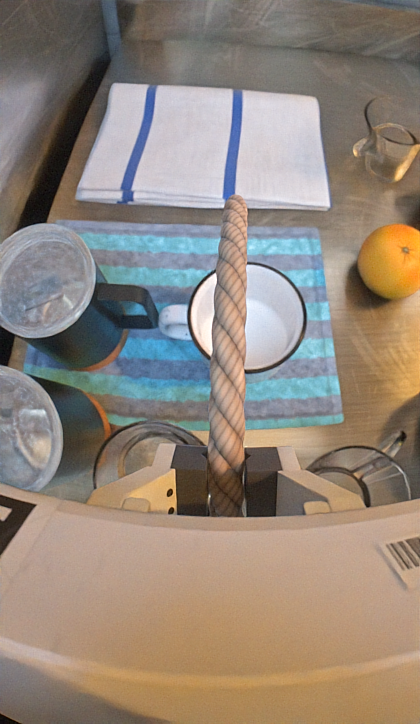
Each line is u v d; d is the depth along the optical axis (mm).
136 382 307
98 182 436
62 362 273
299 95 567
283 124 527
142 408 293
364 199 475
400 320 379
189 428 288
